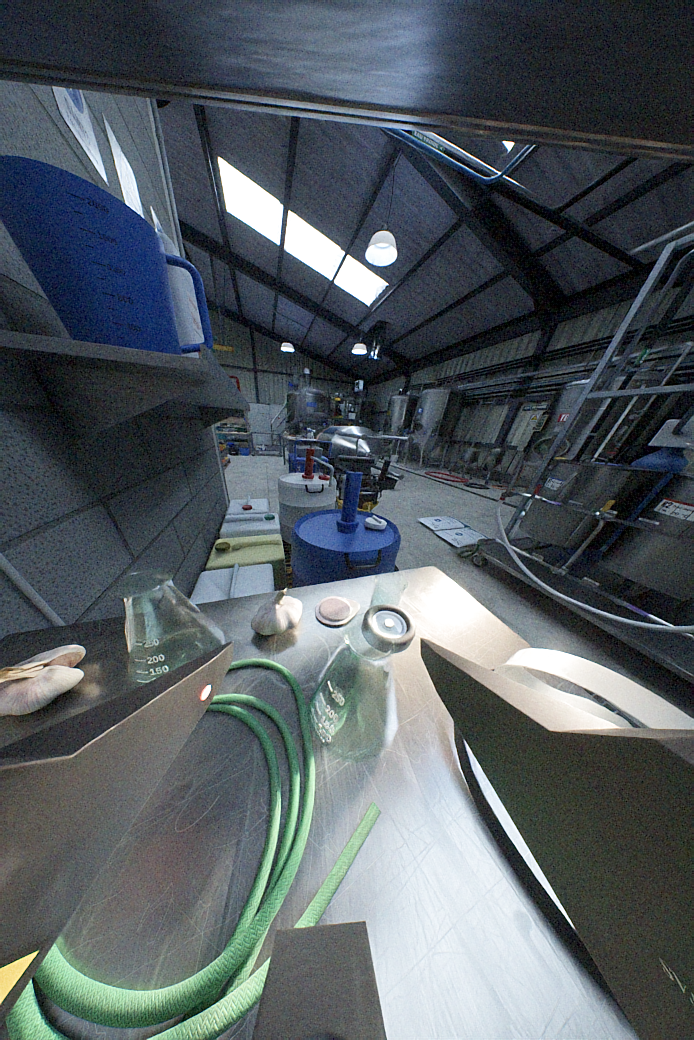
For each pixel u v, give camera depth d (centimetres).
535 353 440.4
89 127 48.5
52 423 34.3
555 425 314.3
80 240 24.6
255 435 923.8
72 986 9.7
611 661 105.4
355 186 334.5
